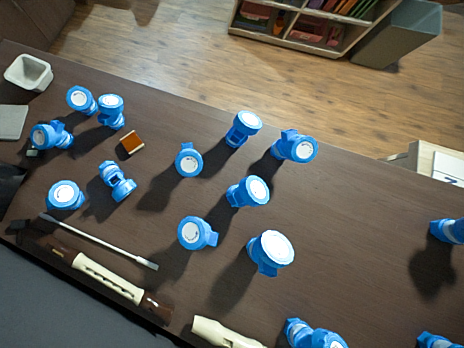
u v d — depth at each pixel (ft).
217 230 1.269
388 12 3.544
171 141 1.476
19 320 0.866
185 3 5.704
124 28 5.583
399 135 4.126
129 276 1.226
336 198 1.276
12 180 1.374
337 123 4.300
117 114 1.399
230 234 1.257
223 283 1.179
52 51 5.517
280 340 1.080
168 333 1.199
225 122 1.491
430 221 1.199
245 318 1.120
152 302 1.108
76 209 1.374
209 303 1.154
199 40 5.261
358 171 1.316
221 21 5.404
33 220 1.373
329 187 1.299
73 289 1.226
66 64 1.771
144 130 1.519
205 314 1.139
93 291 1.292
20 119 1.617
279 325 1.100
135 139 1.435
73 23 5.786
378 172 1.305
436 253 1.148
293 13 4.567
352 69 4.671
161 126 1.519
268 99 4.593
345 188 1.290
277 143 1.281
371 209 1.242
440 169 1.628
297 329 1.018
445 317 1.059
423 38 3.726
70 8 5.505
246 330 1.104
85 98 1.356
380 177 1.295
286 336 1.083
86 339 0.915
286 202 1.290
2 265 1.167
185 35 5.347
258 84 4.731
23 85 1.572
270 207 1.288
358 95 4.461
